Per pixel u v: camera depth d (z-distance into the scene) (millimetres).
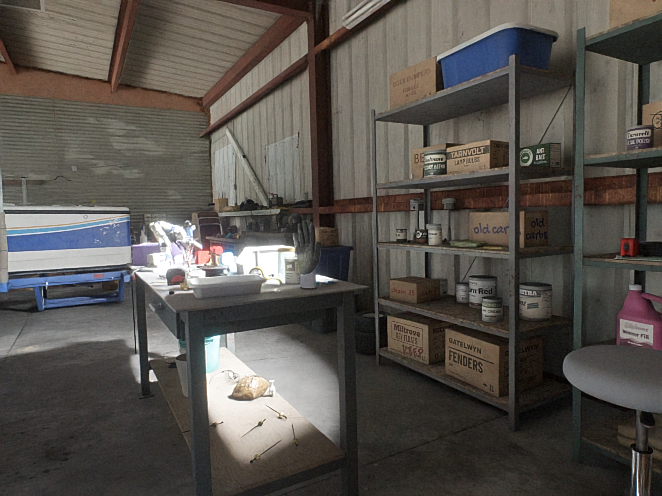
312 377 3035
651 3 1672
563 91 2656
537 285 2444
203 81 8524
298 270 1709
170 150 9397
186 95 9496
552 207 2767
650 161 1773
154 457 2067
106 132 8783
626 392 1118
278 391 2808
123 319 4973
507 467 1911
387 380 2944
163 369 2631
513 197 2143
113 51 7226
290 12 4854
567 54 2634
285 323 1661
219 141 9219
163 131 9318
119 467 1991
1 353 3793
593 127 2514
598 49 1851
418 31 3736
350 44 4694
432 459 1988
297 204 5596
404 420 2370
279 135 6423
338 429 2290
